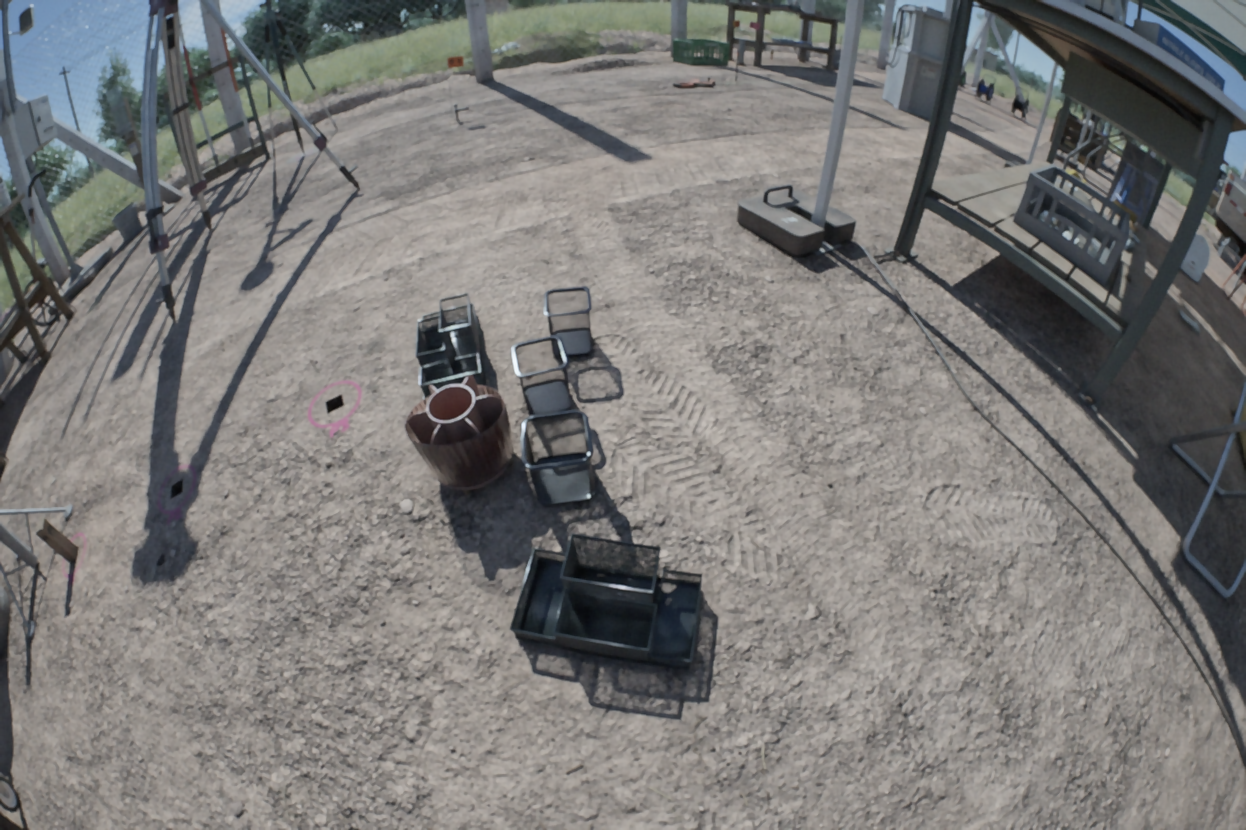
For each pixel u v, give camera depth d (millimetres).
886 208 1328
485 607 544
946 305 970
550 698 470
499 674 487
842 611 528
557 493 620
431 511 634
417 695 462
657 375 808
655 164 1503
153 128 742
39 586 411
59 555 480
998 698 414
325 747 399
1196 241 1345
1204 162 295
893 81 2720
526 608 542
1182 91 265
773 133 1846
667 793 395
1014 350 867
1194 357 904
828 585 553
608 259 1064
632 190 1342
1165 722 276
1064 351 873
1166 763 222
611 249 1096
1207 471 580
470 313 793
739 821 368
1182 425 691
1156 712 298
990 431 712
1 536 331
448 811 370
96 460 664
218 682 424
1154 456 637
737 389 785
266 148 2219
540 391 701
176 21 695
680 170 1464
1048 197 1005
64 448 681
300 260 1172
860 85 3377
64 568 465
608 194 1323
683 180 1400
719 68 3272
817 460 686
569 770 411
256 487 649
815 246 1076
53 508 553
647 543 604
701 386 790
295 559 569
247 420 751
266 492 644
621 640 516
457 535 610
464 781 397
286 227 1370
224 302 1060
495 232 1179
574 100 2289
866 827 341
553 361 836
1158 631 391
